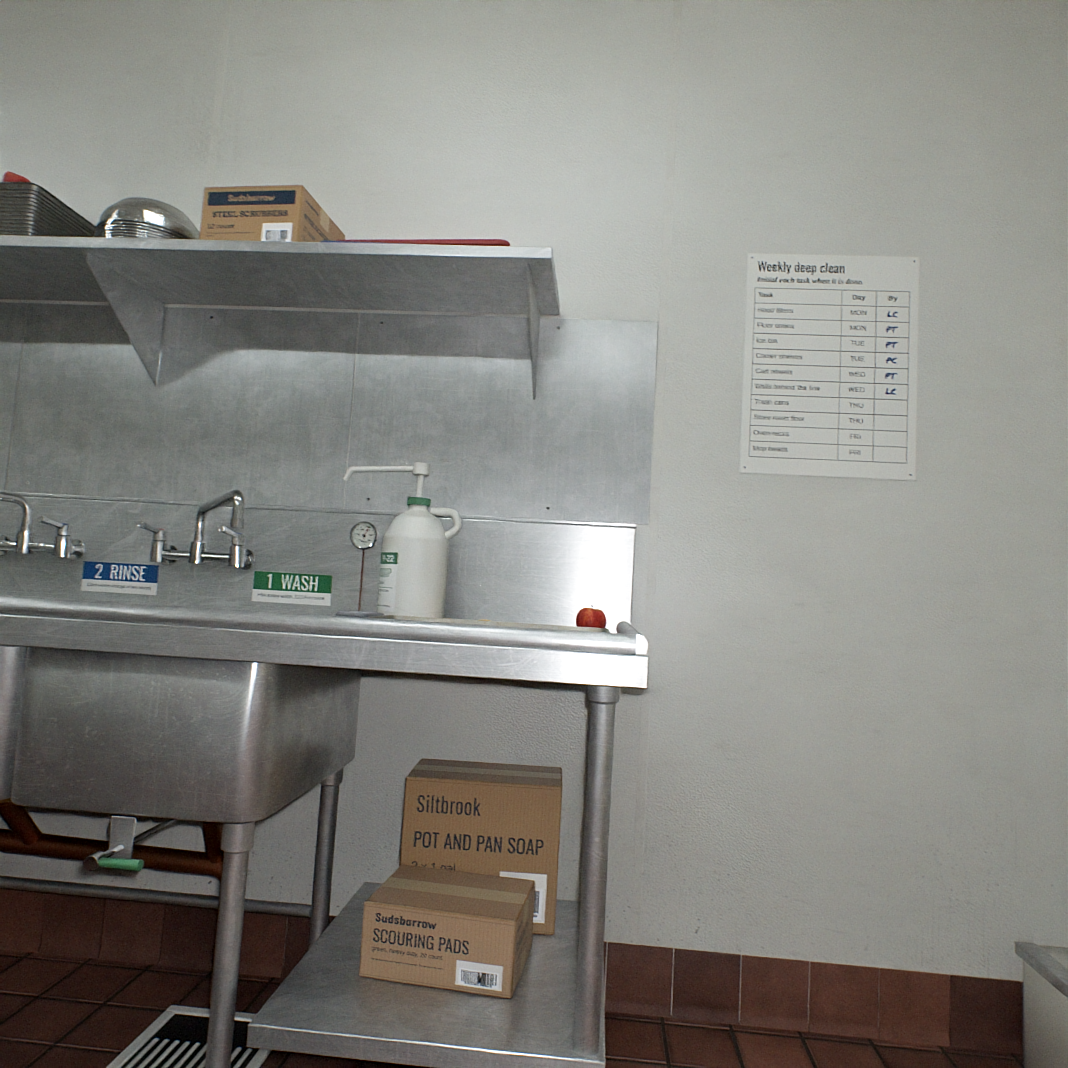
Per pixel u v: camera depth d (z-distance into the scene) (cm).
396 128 201.2
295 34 205.8
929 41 192.2
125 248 167.3
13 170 208.7
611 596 182.8
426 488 191.8
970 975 172.7
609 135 196.5
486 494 190.5
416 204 198.9
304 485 194.3
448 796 159.1
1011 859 174.2
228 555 184.7
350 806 186.7
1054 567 179.0
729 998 175.7
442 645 117.9
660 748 182.2
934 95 190.9
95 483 198.6
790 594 183.0
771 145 193.0
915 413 184.2
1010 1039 170.4
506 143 198.5
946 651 179.2
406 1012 125.2
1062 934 172.0
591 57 198.8
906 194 189.3
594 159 196.3
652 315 191.6
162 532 186.4
